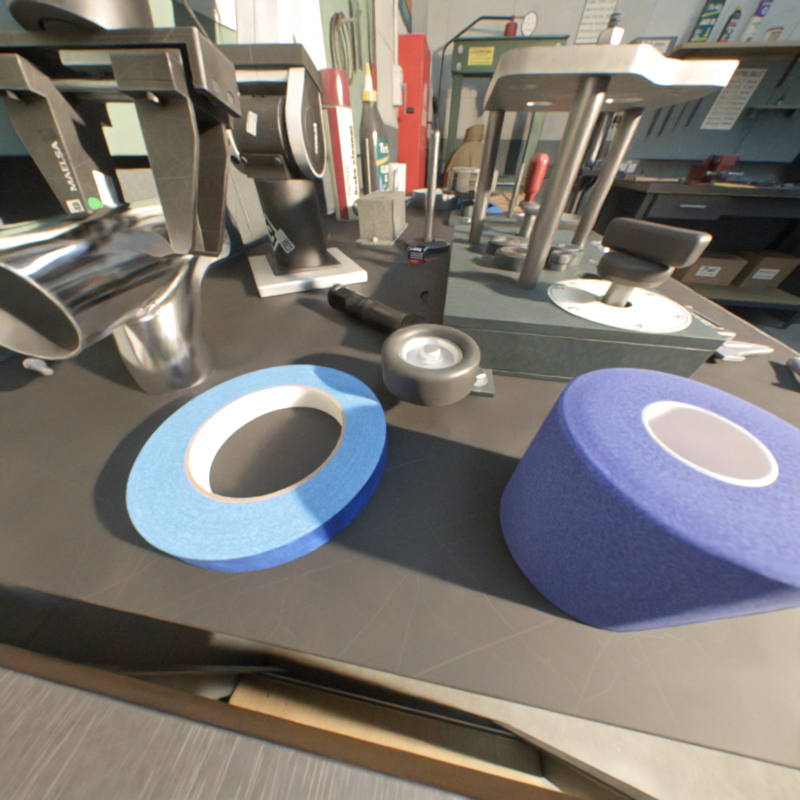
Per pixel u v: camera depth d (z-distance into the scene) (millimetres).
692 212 1806
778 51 1673
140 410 175
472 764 482
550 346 185
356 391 165
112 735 78
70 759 75
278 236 316
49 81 146
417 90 1319
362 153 673
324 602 102
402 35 1212
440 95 2097
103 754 76
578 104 149
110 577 107
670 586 63
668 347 172
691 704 84
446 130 2225
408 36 1211
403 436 163
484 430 167
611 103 212
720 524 55
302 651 92
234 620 98
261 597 103
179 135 141
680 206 1768
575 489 72
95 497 131
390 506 130
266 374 176
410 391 144
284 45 236
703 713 83
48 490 134
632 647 94
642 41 1486
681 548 55
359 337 249
